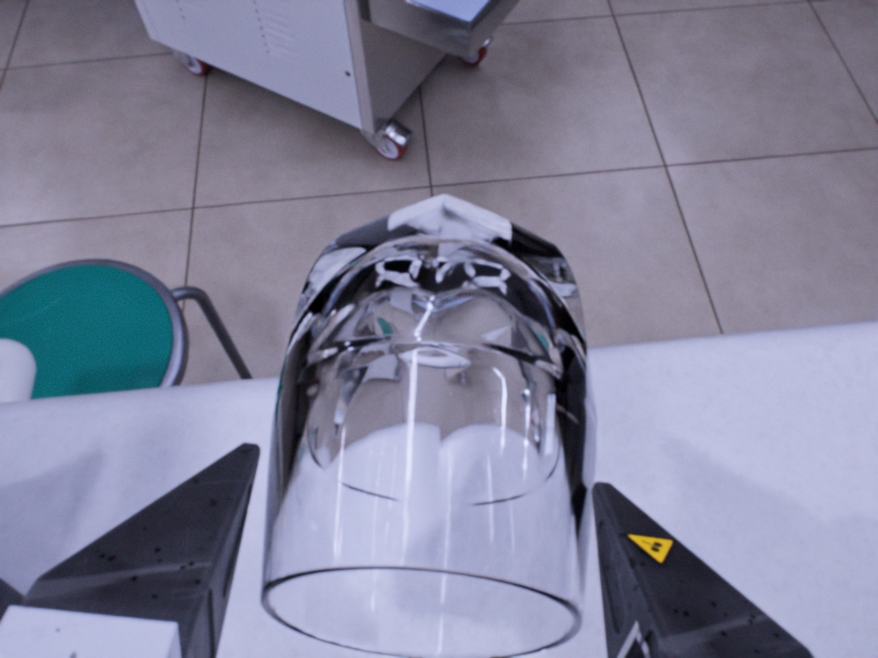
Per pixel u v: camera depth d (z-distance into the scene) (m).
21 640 0.094
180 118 1.734
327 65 1.441
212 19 1.527
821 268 1.468
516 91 1.748
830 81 1.740
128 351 0.892
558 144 1.658
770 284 1.452
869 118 1.675
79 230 1.570
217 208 1.590
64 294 0.937
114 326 0.910
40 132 1.725
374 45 1.373
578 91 1.743
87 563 0.119
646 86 1.746
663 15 1.877
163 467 0.342
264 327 1.433
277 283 1.485
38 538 0.326
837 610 0.302
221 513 0.137
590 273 1.477
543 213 1.558
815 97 1.714
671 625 0.125
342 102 1.509
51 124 1.737
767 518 0.322
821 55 1.787
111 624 0.098
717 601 0.133
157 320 0.917
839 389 0.352
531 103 1.726
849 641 0.295
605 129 1.678
